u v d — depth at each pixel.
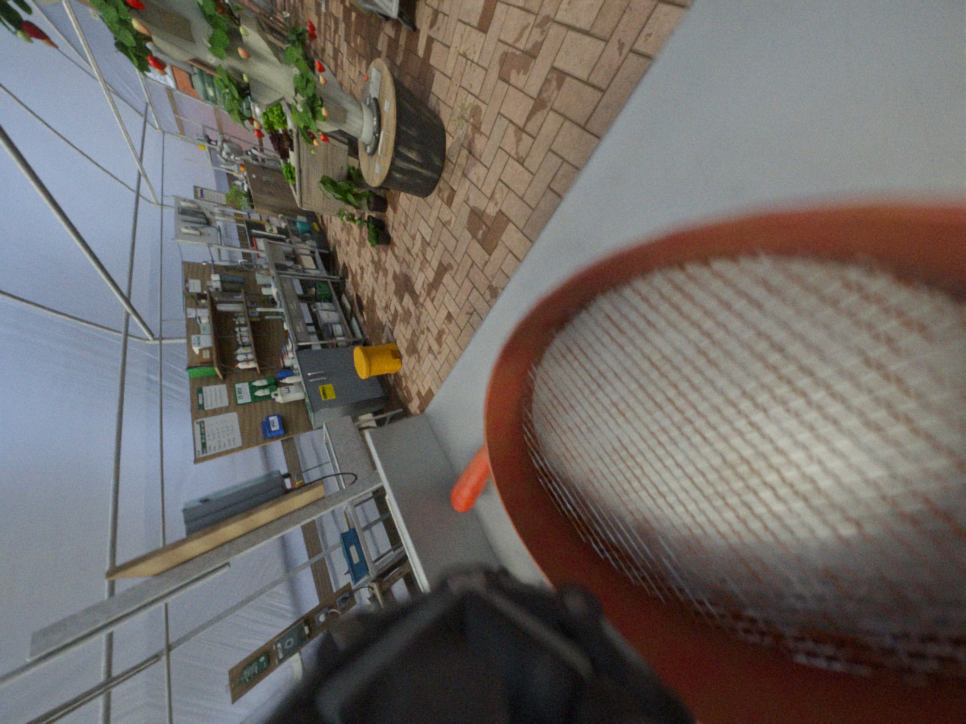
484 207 1.284
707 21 0.106
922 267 0.070
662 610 0.146
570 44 0.840
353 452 2.114
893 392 0.089
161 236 3.068
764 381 0.114
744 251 0.098
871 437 0.094
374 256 2.523
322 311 3.137
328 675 0.050
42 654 0.342
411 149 1.278
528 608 0.066
